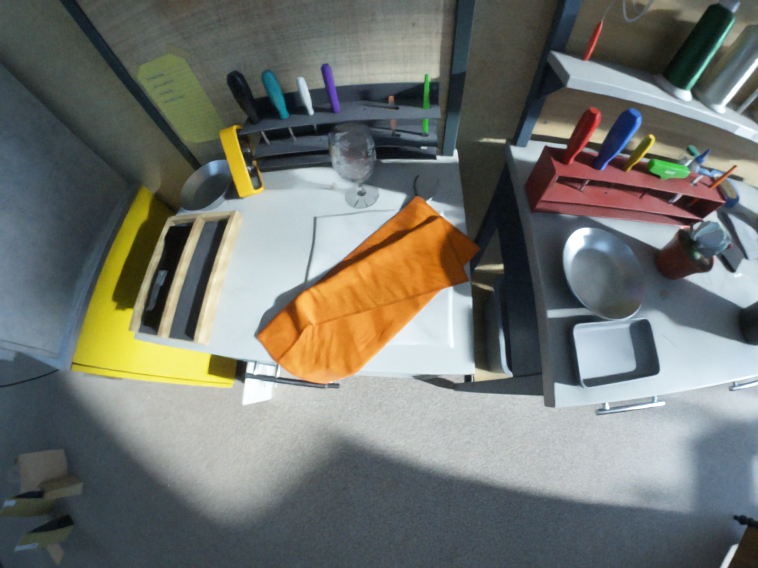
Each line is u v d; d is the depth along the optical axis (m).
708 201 0.328
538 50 0.333
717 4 0.141
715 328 0.303
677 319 0.320
